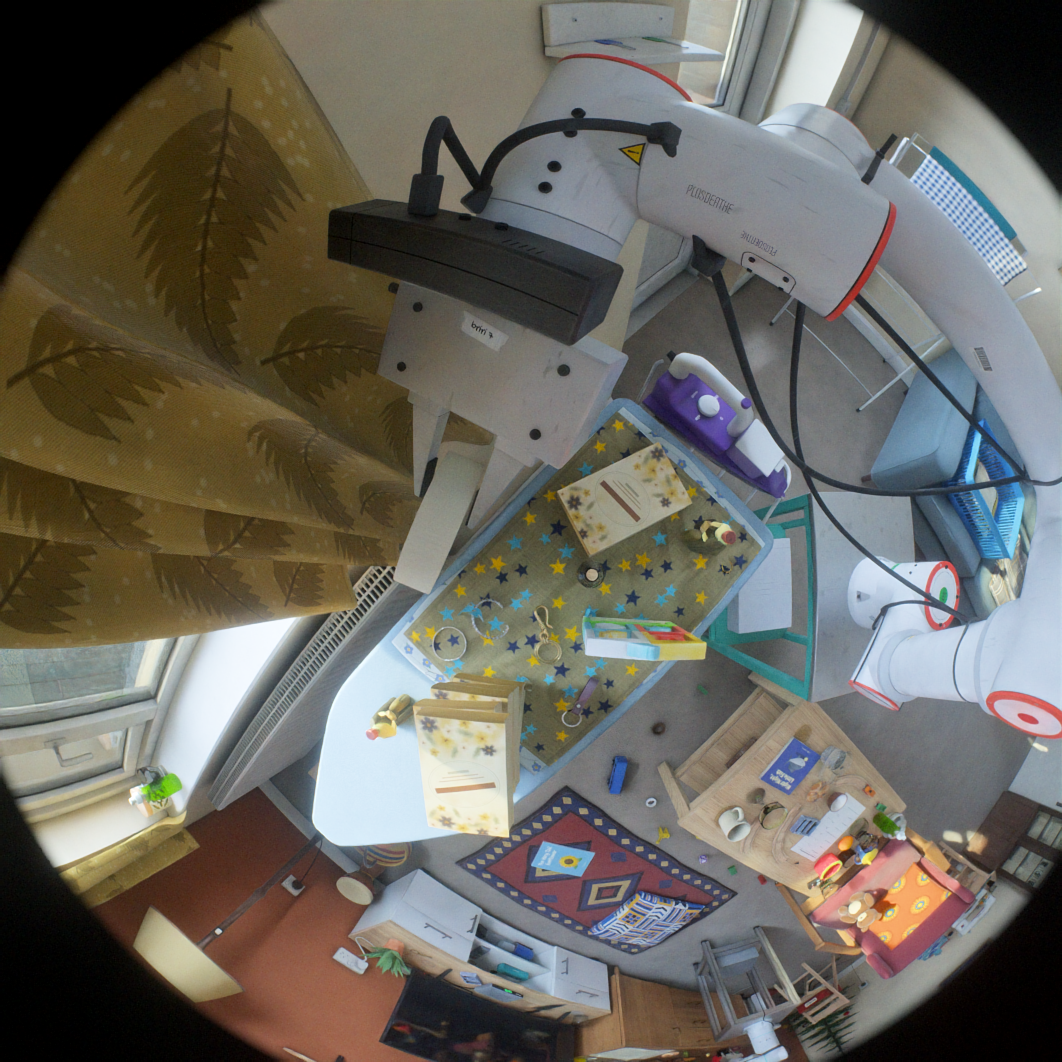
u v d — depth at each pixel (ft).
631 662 2.041
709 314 5.258
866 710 4.572
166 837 1.447
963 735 4.280
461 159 0.403
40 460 0.177
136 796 1.302
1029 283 1.274
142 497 0.541
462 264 0.374
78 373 0.241
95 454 0.311
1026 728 0.371
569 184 0.429
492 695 1.684
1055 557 0.384
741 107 2.038
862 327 5.051
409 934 2.954
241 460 0.768
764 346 5.183
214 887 2.004
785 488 2.089
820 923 2.834
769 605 3.816
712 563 2.075
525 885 4.487
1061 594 0.330
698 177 0.354
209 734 2.004
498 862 4.550
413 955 2.868
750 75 1.500
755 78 1.511
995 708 0.499
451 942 3.201
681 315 5.267
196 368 0.459
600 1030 2.212
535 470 4.756
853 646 2.086
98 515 0.398
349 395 1.252
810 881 2.979
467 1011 2.137
